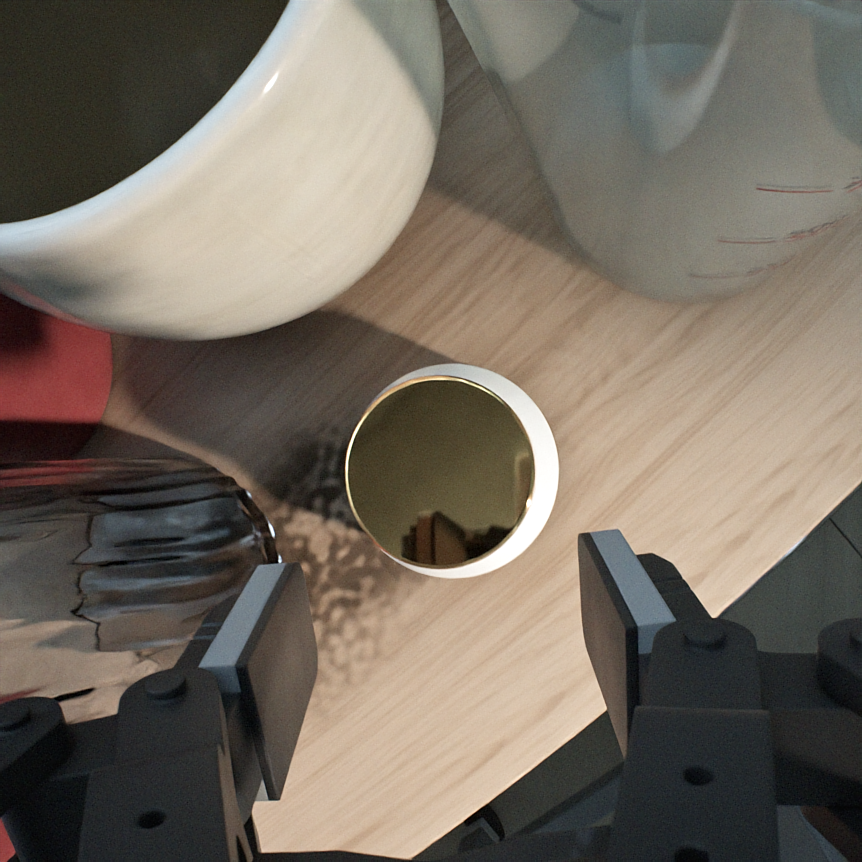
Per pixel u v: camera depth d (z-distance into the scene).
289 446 0.252
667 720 0.062
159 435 0.259
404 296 0.247
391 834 0.242
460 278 0.244
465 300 0.244
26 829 0.075
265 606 0.108
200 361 0.258
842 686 0.073
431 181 0.247
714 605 0.228
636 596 0.098
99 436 0.263
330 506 0.249
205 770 0.061
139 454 0.261
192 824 0.054
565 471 0.237
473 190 0.245
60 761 0.078
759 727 0.058
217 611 0.117
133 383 0.262
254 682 0.093
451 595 0.241
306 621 0.126
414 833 0.241
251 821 0.088
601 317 0.237
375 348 0.248
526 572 0.238
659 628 0.090
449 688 0.241
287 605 0.115
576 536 0.236
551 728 0.235
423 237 0.247
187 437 0.258
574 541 0.236
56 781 0.076
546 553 0.237
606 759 1.003
